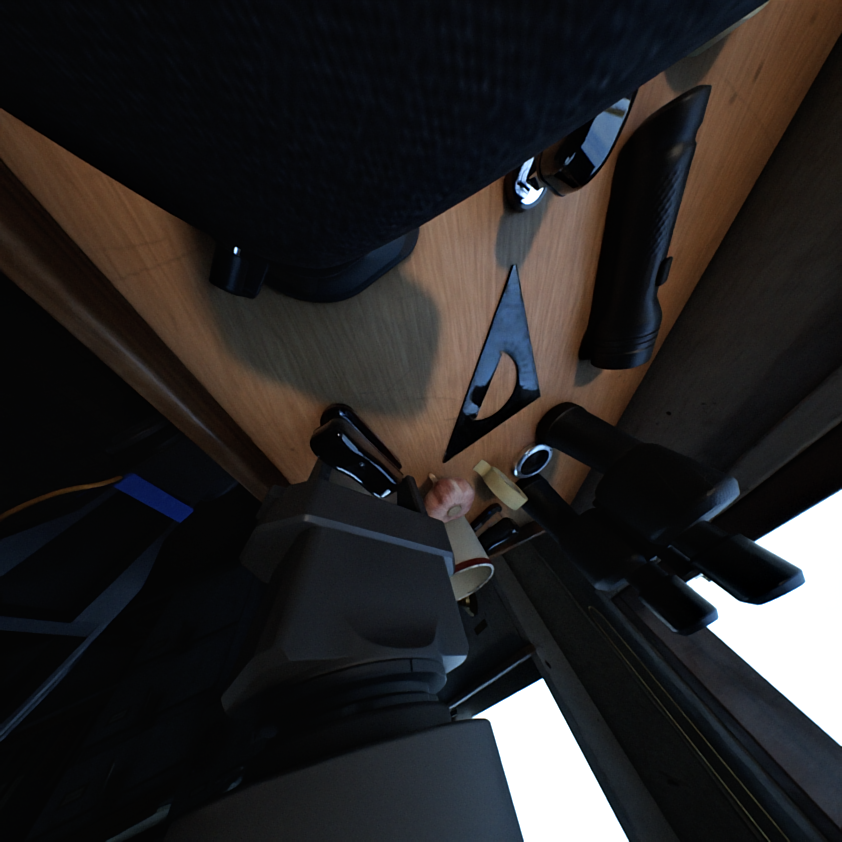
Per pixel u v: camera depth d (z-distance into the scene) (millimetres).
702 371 224
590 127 83
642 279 152
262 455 159
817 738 239
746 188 173
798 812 220
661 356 252
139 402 689
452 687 698
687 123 111
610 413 289
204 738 671
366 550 89
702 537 146
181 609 1157
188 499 353
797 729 245
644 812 321
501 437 243
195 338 116
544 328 183
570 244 153
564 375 222
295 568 71
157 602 1249
